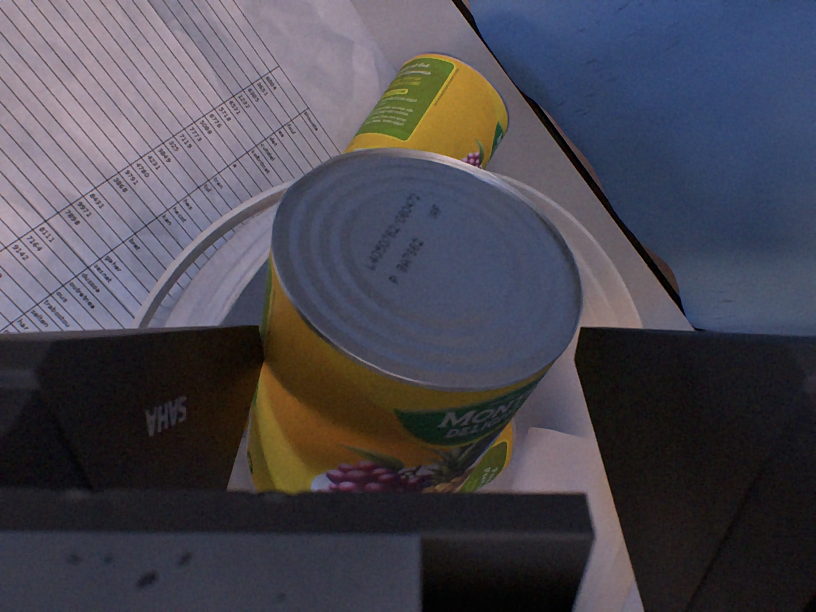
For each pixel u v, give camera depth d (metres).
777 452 0.072
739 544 0.080
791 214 0.446
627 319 0.258
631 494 0.120
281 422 0.167
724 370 0.084
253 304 0.365
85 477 0.077
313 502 0.052
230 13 0.366
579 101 0.474
